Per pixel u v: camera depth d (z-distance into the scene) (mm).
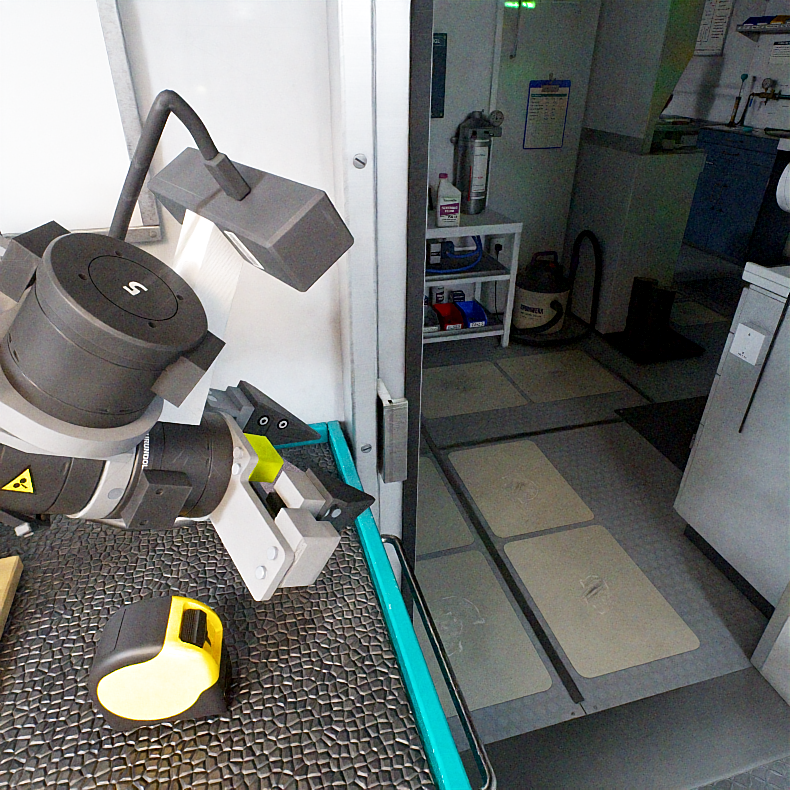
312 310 571
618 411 2546
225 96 463
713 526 1754
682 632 1575
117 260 209
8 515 226
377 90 487
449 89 2797
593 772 1266
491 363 2935
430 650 1523
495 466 2203
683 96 4967
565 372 2856
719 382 1658
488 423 2462
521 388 2717
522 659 1502
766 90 4128
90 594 448
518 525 1929
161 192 272
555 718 1371
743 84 4390
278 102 475
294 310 566
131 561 478
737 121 4461
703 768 1274
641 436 2385
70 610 435
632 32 2659
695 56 4778
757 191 4016
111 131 447
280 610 437
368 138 460
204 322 219
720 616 1623
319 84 477
